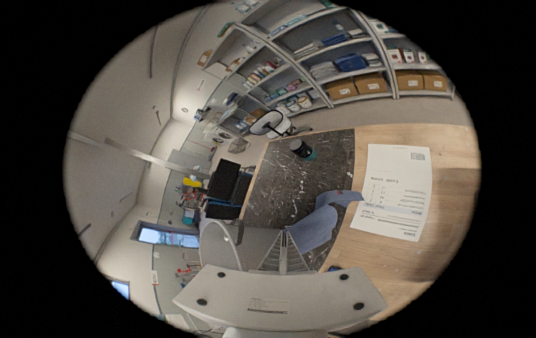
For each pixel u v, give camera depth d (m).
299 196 0.415
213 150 5.088
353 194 0.263
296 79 1.469
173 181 3.931
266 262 0.099
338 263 0.219
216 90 2.006
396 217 0.178
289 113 2.037
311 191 0.391
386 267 0.122
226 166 1.056
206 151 4.868
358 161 0.312
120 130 0.868
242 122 2.810
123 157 1.307
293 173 0.475
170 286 0.619
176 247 1.834
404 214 0.164
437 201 0.099
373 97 1.038
